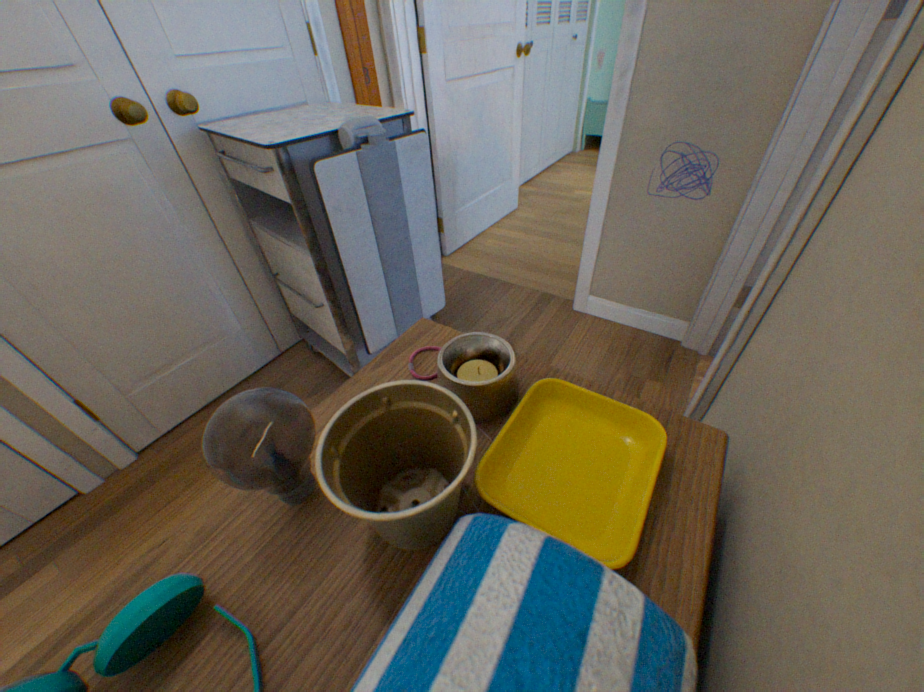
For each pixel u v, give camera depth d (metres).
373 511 0.263
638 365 1.435
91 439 1.113
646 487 0.246
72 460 1.091
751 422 0.319
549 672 0.123
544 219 2.538
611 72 3.884
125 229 1.033
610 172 1.306
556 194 2.888
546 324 1.661
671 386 1.345
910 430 0.138
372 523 0.214
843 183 0.323
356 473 0.246
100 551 1.016
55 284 0.953
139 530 1.054
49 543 1.041
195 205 1.153
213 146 1.061
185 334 1.252
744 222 1.145
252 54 1.153
